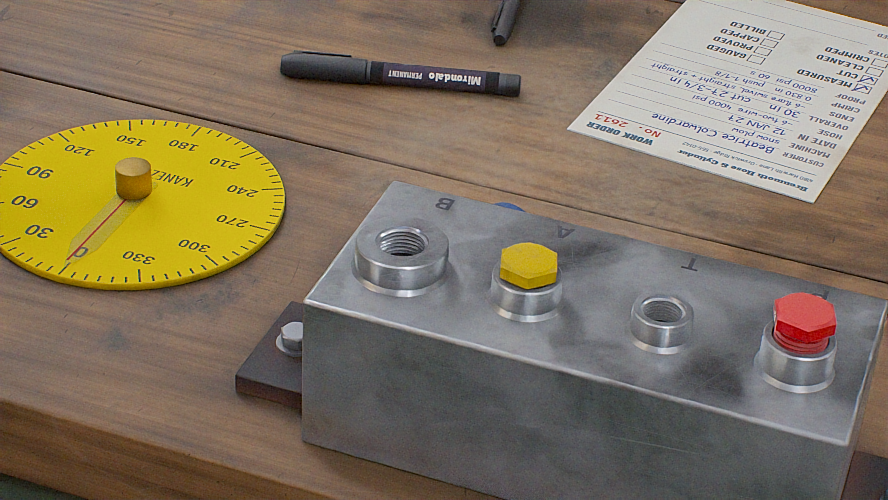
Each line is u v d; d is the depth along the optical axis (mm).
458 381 725
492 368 716
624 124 1005
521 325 726
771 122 1015
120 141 958
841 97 1043
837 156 989
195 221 901
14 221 893
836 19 1123
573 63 1062
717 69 1063
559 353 712
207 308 850
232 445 771
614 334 724
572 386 707
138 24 1075
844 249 917
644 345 717
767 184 962
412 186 806
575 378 704
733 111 1023
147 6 1094
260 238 891
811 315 693
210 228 896
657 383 700
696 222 931
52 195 913
